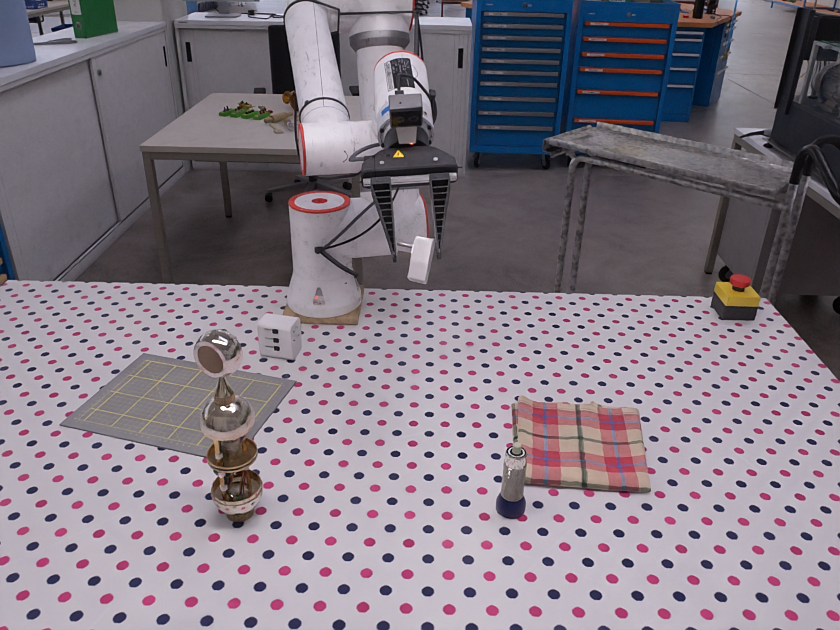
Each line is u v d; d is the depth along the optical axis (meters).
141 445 1.058
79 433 1.079
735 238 3.364
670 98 6.515
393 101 0.887
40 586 0.827
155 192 3.069
